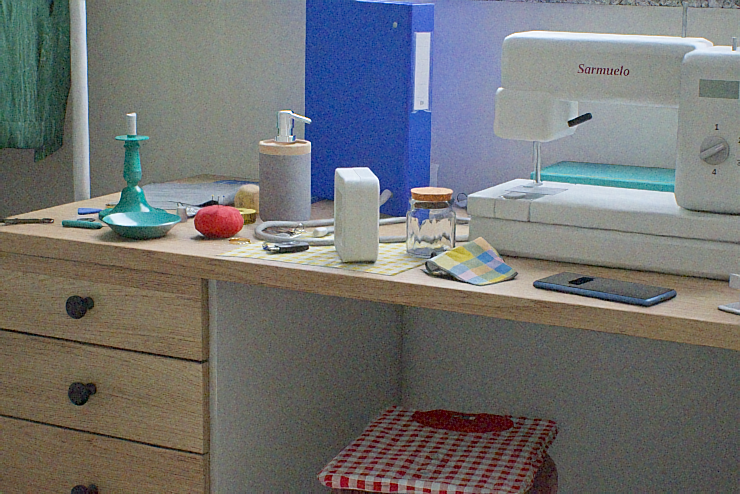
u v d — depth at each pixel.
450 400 2.558
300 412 2.298
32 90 2.672
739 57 1.880
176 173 2.764
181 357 2.082
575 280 1.857
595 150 2.383
